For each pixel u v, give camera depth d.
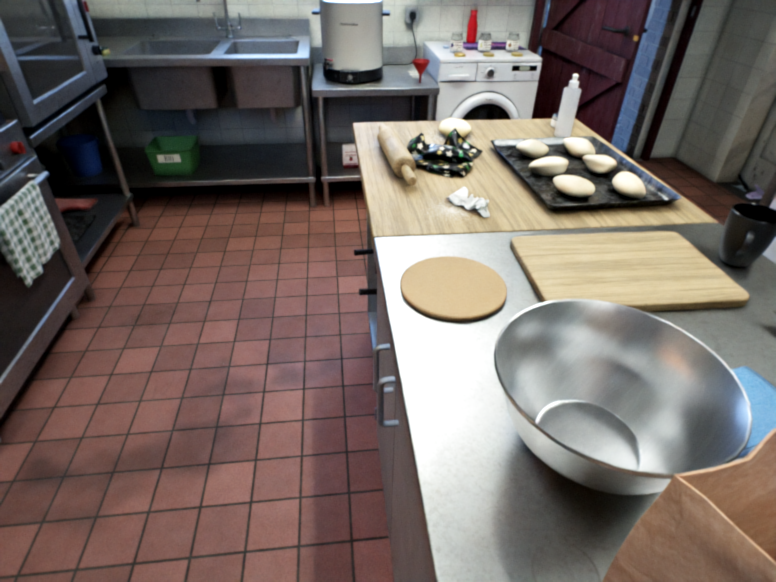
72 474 1.568
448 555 0.501
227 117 3.361
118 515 1.461
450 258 0.942
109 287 2.388
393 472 1.084
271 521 1.453
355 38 2.646
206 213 3.027
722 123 3.431
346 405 1.814
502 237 1.031
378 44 2.740
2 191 1.633
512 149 1.445
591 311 0.650
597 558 0.501
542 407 0.653
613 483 0.478
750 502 0.237
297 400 1.830
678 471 0.534
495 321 0.806
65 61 2.068
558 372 0.668
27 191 1.666
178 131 3.379
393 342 0.763
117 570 1.336
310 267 2.557
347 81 2.752
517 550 0.506
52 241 1.794
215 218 2.976
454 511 0.539
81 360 1.982
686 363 0.595
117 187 2.895
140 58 2.496
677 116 3.727
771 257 1.205
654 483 0.462
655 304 0.823
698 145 3.665
